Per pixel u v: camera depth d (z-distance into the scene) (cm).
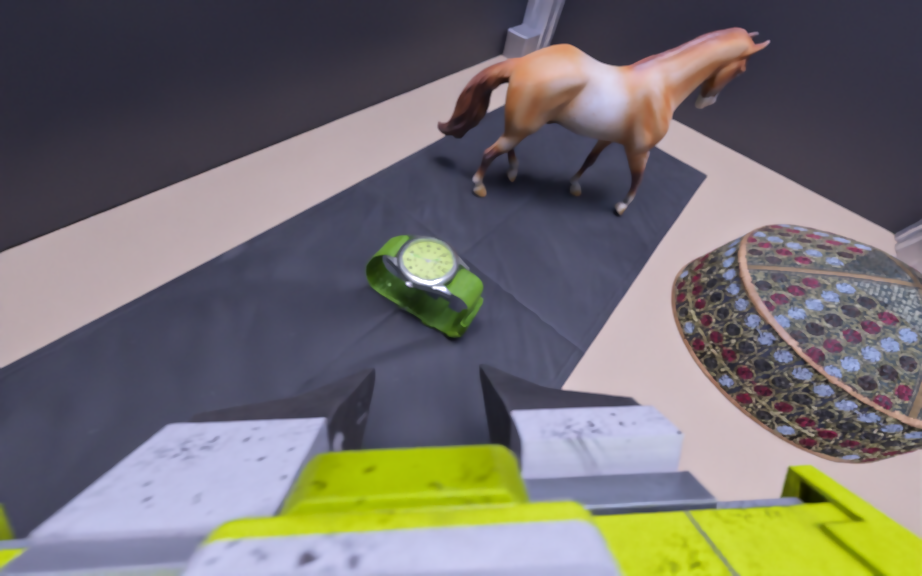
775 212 38.1
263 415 8.5
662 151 41.7
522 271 27.7
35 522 15.2
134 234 24.3
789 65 37.0
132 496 5.8
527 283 27.0
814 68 36.0
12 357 18.8
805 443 22.2
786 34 35.9
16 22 17.1
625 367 24.2
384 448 19.0
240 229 25.9
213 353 20.5
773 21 36.0
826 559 5.7
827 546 5.9
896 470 22.9
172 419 18.2
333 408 8.8
